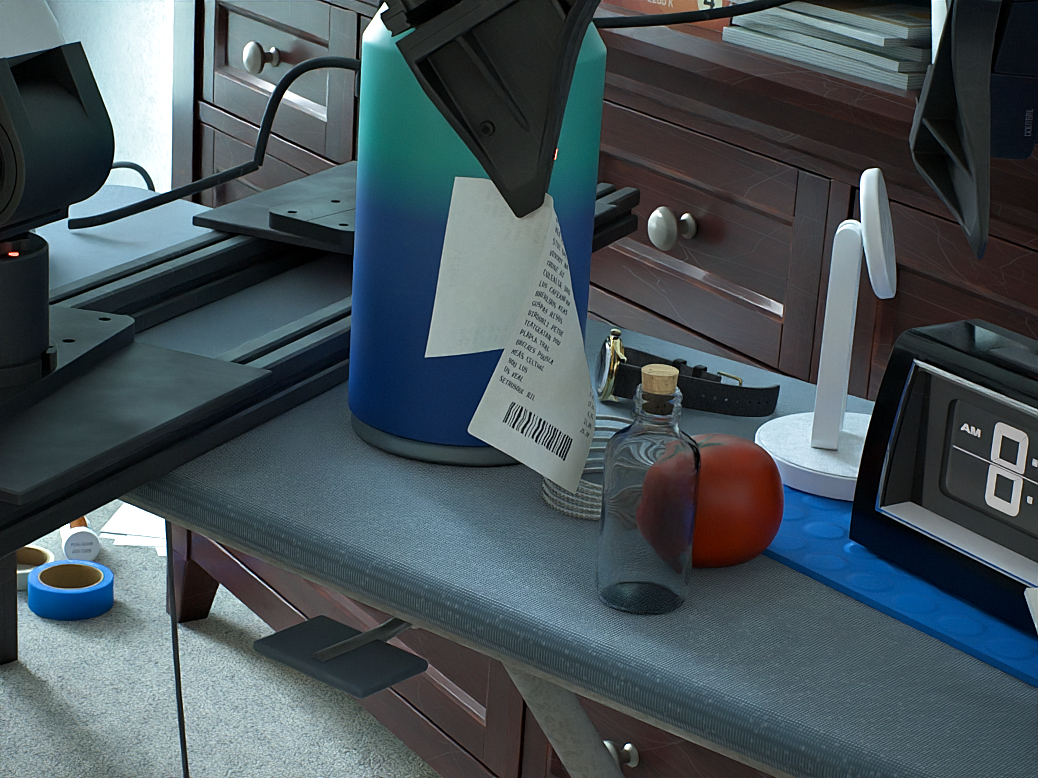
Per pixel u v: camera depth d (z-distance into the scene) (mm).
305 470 1052
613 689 879
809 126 1559
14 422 983
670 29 1658
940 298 1508
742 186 1666
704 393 1150
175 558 2679
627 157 1791
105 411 1004
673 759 1848
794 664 881
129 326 1096
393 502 1020
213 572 2596
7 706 2464
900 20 1498
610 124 1803
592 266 1850
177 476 1037
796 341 1633
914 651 900
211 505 1018
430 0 872
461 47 874
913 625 921
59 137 965
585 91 1032
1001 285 1446
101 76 3941
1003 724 842
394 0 847
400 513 1008
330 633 1035
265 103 2338
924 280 1520
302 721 2474
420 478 1051
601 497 1008
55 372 1023
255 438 1089
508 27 868
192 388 1042
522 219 897
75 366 1043
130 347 1095
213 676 2567
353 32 2150
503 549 975
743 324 1685
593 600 929
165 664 2588
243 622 2711
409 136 1022
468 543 979
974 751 819
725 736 847
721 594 943
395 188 1034
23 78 979
